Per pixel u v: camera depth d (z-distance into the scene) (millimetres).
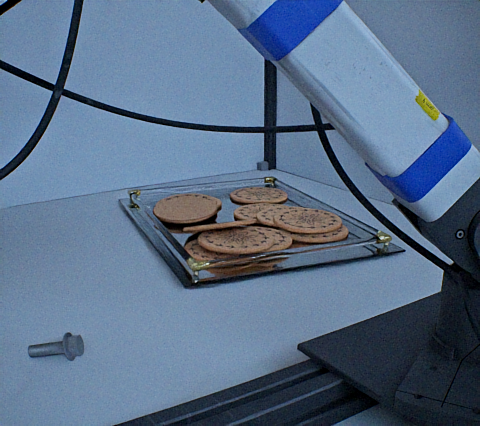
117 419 438
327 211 885
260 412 384
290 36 323
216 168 1244
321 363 439
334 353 446
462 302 398
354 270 732
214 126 512
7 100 978
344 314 614
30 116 1008
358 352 446
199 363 522
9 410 443
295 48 329
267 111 1269
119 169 1126
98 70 1055
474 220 361
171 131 1167
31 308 627
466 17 820
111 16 1041
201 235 779
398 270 729
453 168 353
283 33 322
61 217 961
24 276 715
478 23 804
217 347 551
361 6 1000
